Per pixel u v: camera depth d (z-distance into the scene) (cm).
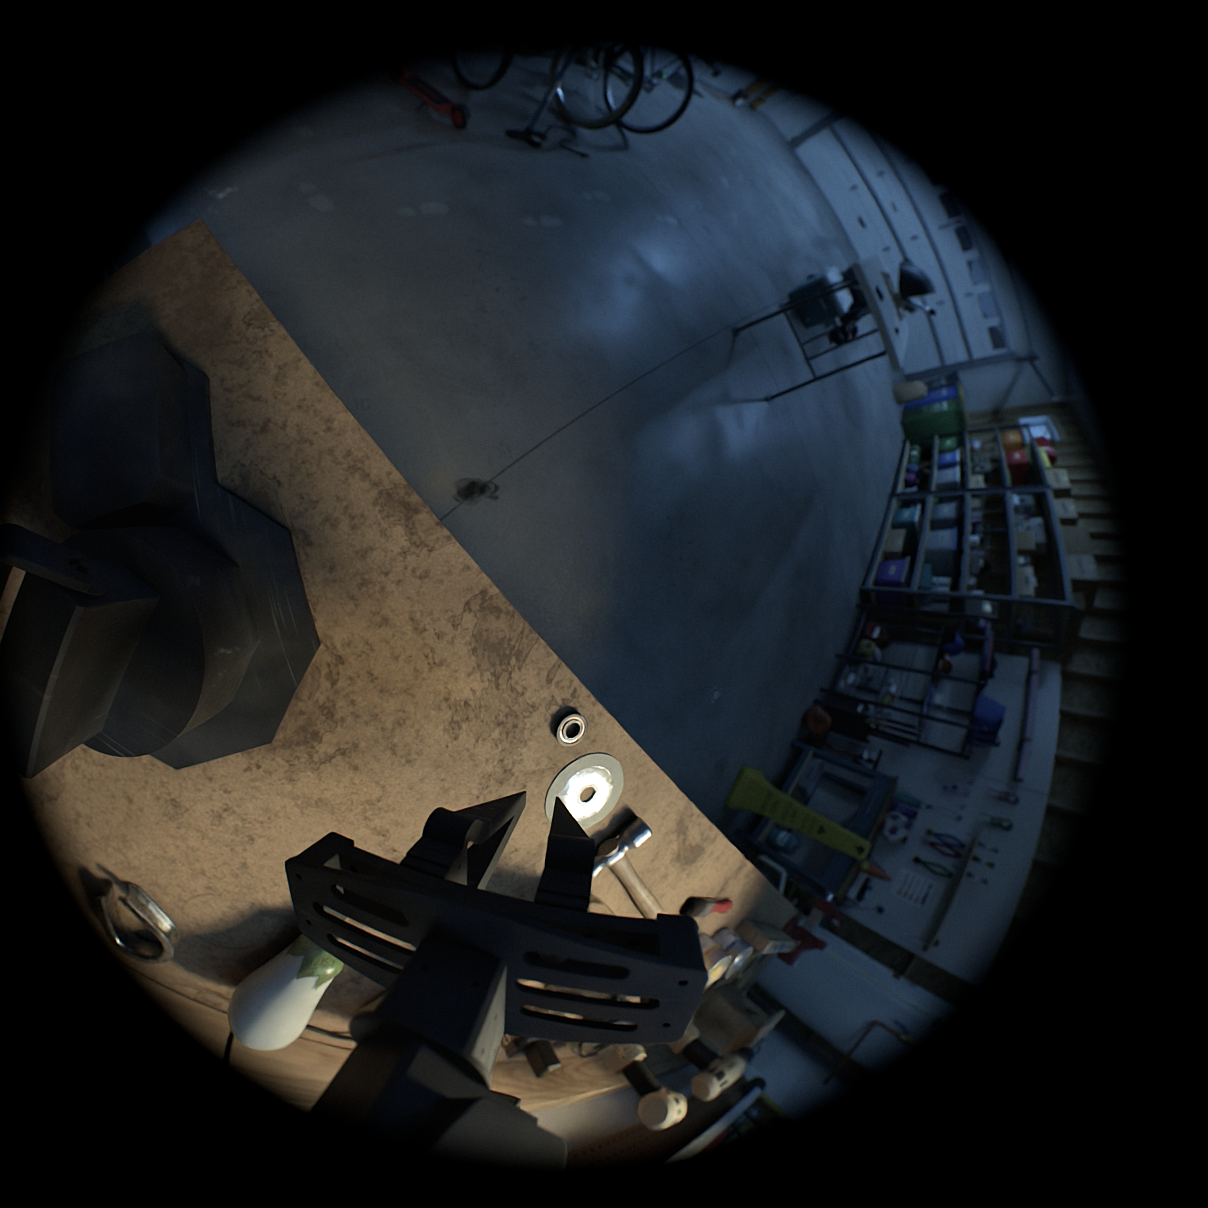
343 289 83.7
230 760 19.4
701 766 185.8
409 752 26.1
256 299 16.8
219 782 18.9
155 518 15.2
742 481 181.6
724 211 171.6
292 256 72.6
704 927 53.4
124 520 13.0
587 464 133.5
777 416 198.9
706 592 172.3
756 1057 71.7
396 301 92.7
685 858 45.5
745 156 192.8
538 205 109.9
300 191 66.1
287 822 21.4
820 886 155.9
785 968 120.2
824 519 238.9
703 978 6.8
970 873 111.3
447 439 107.8
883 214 269.1
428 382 102.4
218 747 18.3
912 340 391.7
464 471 111.7
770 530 198.5
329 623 22.7
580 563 135.8
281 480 20.2
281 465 20.1
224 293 15.4
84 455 9.8
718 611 178.3
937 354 372.5
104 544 9.9
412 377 99.7
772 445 196.3
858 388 287.9
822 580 242.3
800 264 228.7
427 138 80.7
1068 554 140.9
